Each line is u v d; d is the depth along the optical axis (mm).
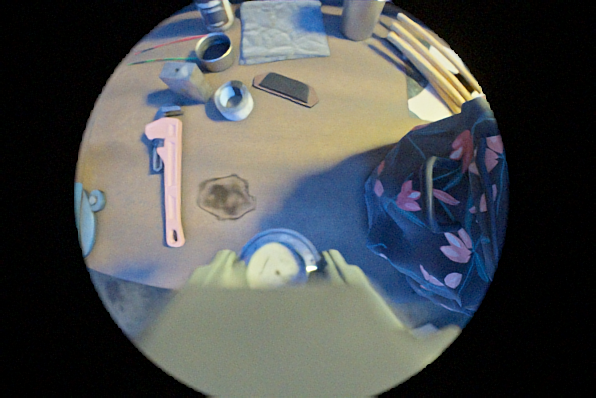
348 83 355
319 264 110
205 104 352
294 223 334
